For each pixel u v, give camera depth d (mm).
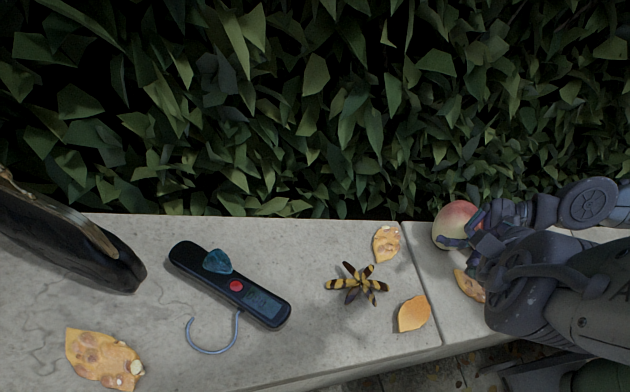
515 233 212
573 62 532
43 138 338
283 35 429
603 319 93
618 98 596
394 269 444
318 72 407
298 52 454
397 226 471
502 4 385
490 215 367
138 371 275
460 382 1129
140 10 367
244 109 513
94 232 219
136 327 292
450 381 1117
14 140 464
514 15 424
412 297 443
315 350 360
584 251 113
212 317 323
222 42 336
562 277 106
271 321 321
